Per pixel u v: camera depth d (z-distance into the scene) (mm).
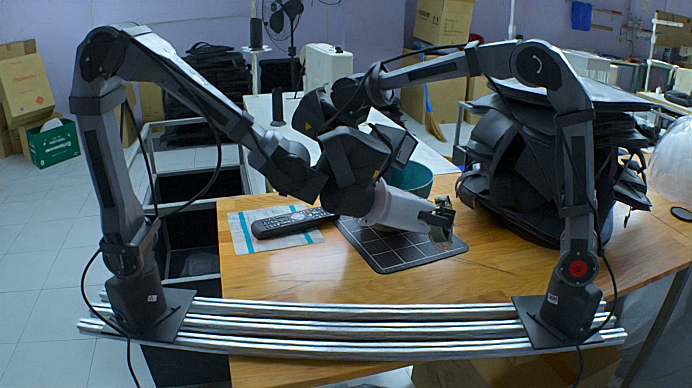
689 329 1266
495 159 876
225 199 1070
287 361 594
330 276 787
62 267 1998
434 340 635
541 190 800
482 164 1043
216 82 3794
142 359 1495
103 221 530
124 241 538
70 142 3456
